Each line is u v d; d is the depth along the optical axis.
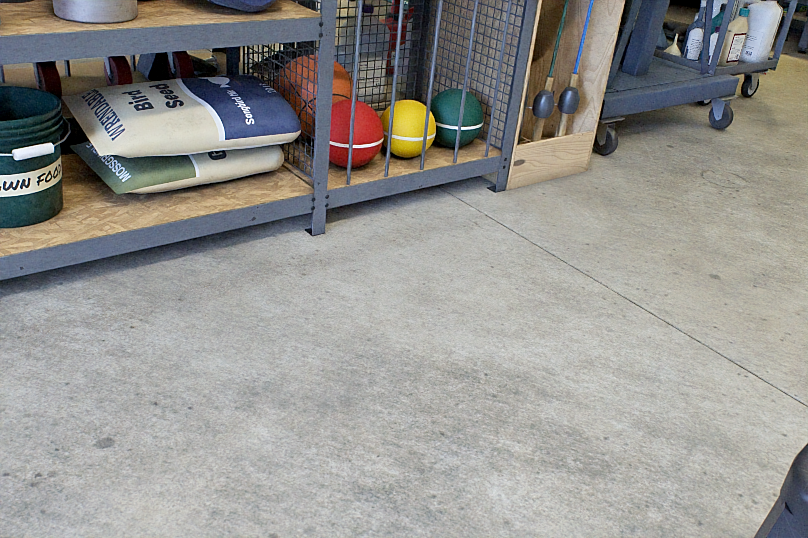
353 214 2.184
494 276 1.958
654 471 1.402
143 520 1.199
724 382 1.660
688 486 1.377
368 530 1.224
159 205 1.850
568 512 1.297
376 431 1.423
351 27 2.631
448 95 2.278
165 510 1.220
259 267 1.886
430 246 2.064
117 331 1.609
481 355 1.659
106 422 1.376
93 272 1.795
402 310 1.782
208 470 1.301
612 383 1.618
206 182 1.920
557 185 2.508
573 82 2.487
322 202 2.018
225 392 1.476
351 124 1.975
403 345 1.664
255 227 2.061
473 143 2.417
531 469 1.376
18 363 1.491
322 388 1.514
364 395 1.508
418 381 1.562
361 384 1.536
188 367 1.530
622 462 1.415
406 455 1.377
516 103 2.289
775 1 3.407
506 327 1.762
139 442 1.341
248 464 1.321
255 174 2.057
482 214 2.265
